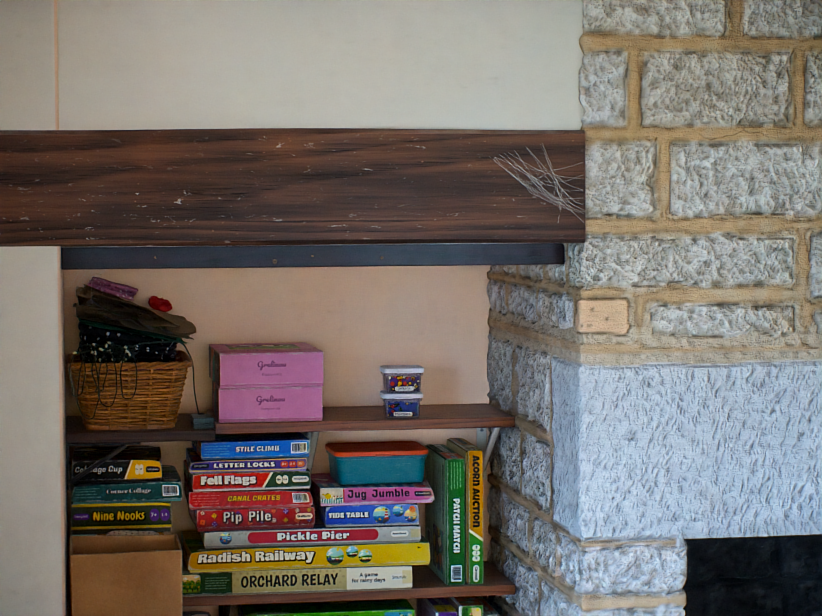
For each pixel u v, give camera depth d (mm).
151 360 4357
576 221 3811
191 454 4410
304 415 4350
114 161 3676
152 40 3696
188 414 4577
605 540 3864
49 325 3681
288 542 4342
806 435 3906
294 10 3732
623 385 3848
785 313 3895
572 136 3802
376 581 4373
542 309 4140
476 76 3790
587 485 3845
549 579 4118
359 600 4499
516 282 4392
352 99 3757
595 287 3833
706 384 3872
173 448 4606
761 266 3884
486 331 4703
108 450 4451
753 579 4502
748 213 3879
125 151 3679
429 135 3760
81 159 3666
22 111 3654
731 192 3867
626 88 3824
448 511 4416
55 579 3705
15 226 3652
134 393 4243
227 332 4611
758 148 3874
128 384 4254
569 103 3820
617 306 3837
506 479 4557
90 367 4231
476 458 4420
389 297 4664
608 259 3837
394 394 4377
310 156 3729
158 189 3690
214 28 3712
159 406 4283
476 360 4703
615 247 3841
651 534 3869
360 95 3759
